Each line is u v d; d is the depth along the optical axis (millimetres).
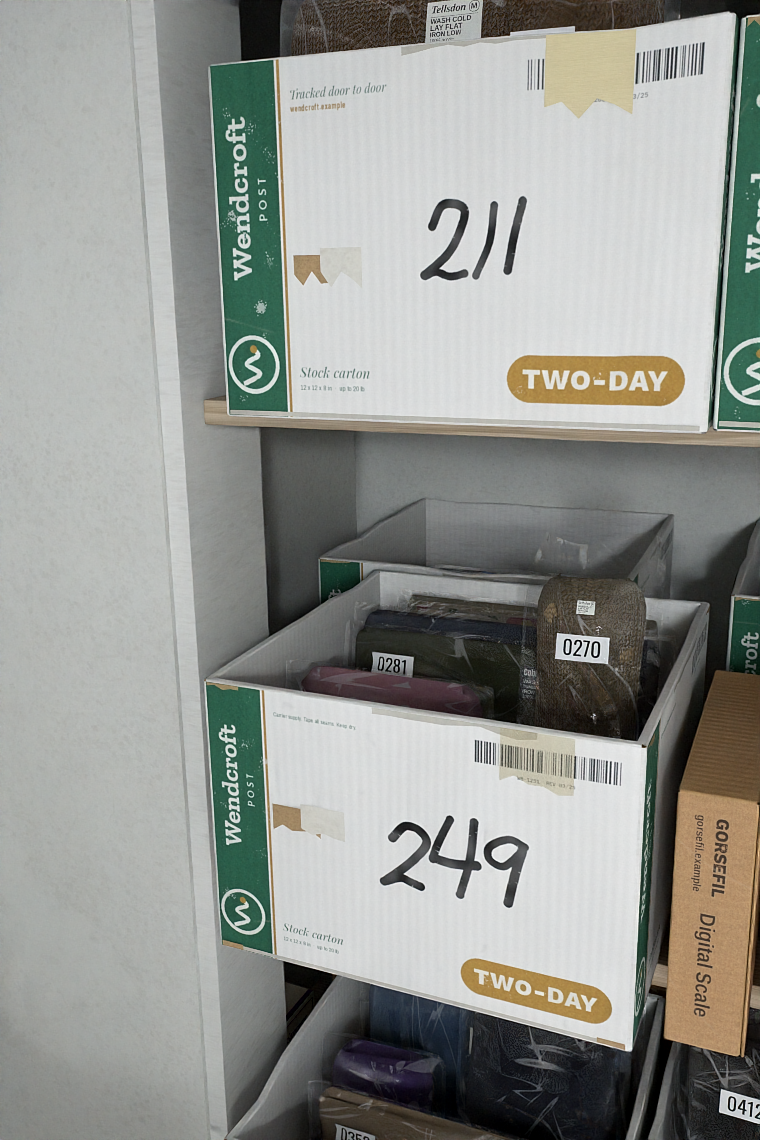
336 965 779
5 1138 1085
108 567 855
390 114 629
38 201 794
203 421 827
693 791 663
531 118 600
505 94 602
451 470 1342
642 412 618
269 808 768
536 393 639
